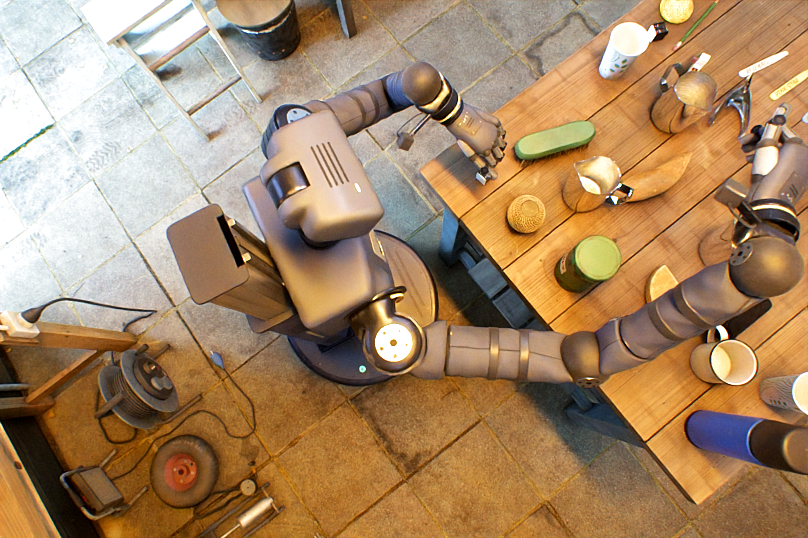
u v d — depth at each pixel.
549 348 0.801
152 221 1.997
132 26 1.536
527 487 1.694
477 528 1.680
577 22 2.026
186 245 0.694
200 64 2.126
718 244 0.946
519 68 2.005
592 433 1.711
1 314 1.272
